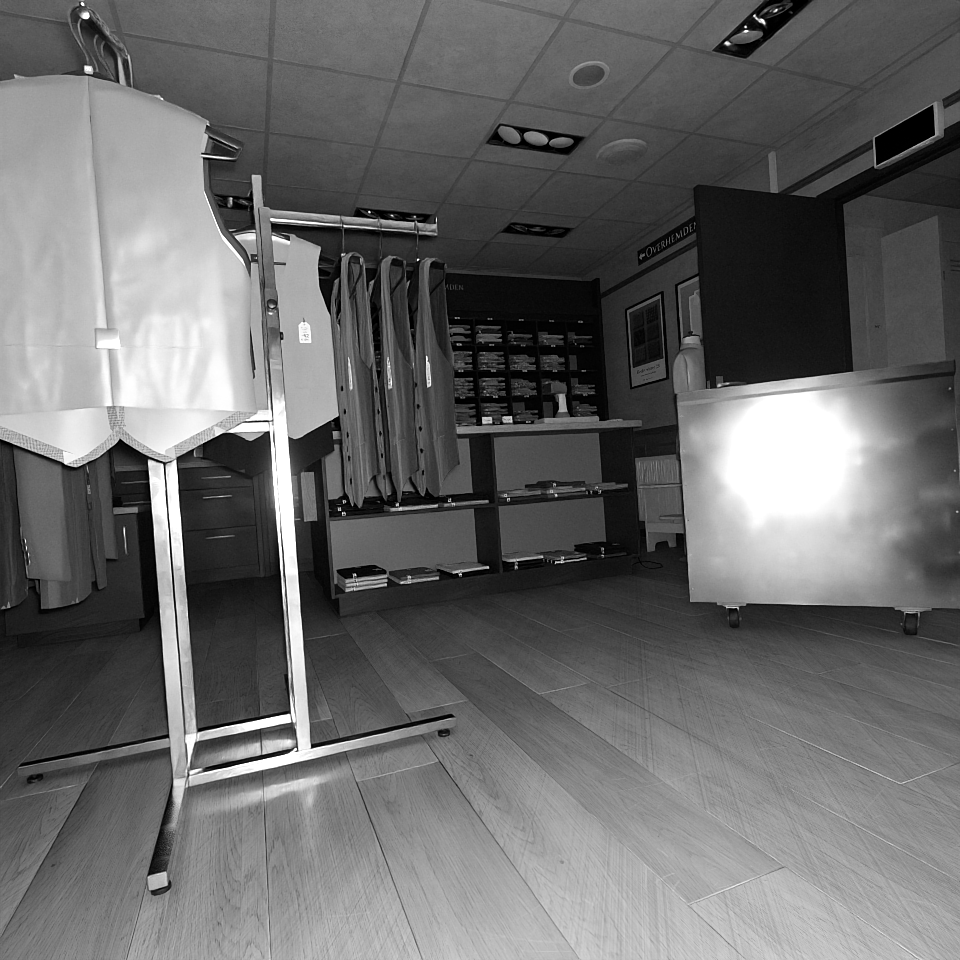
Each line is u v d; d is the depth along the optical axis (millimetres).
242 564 4569
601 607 2825
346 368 1404
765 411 2172
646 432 5365
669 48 2887
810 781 1197
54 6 2395
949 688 1606
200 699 1934
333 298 1536
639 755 1355
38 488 1236
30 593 2803
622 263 5552
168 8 2444
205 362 966
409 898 942
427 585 3147
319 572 3440
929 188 4657
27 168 881
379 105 3165
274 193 4021
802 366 3470
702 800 1158
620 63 2969
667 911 876
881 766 1235
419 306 1463
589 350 5921
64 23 2480
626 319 5522
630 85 3146
